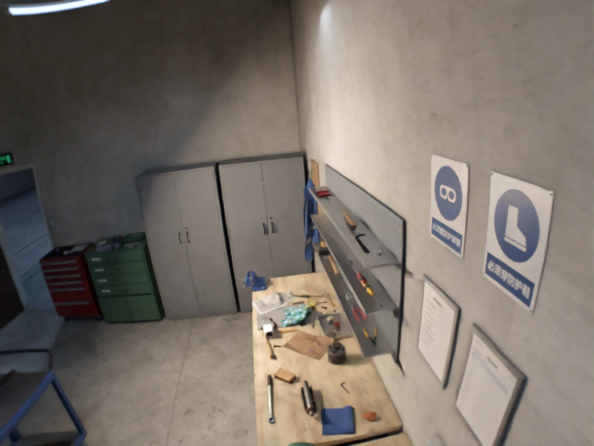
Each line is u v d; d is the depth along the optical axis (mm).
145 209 3580
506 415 656
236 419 2494
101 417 2400
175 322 3941
